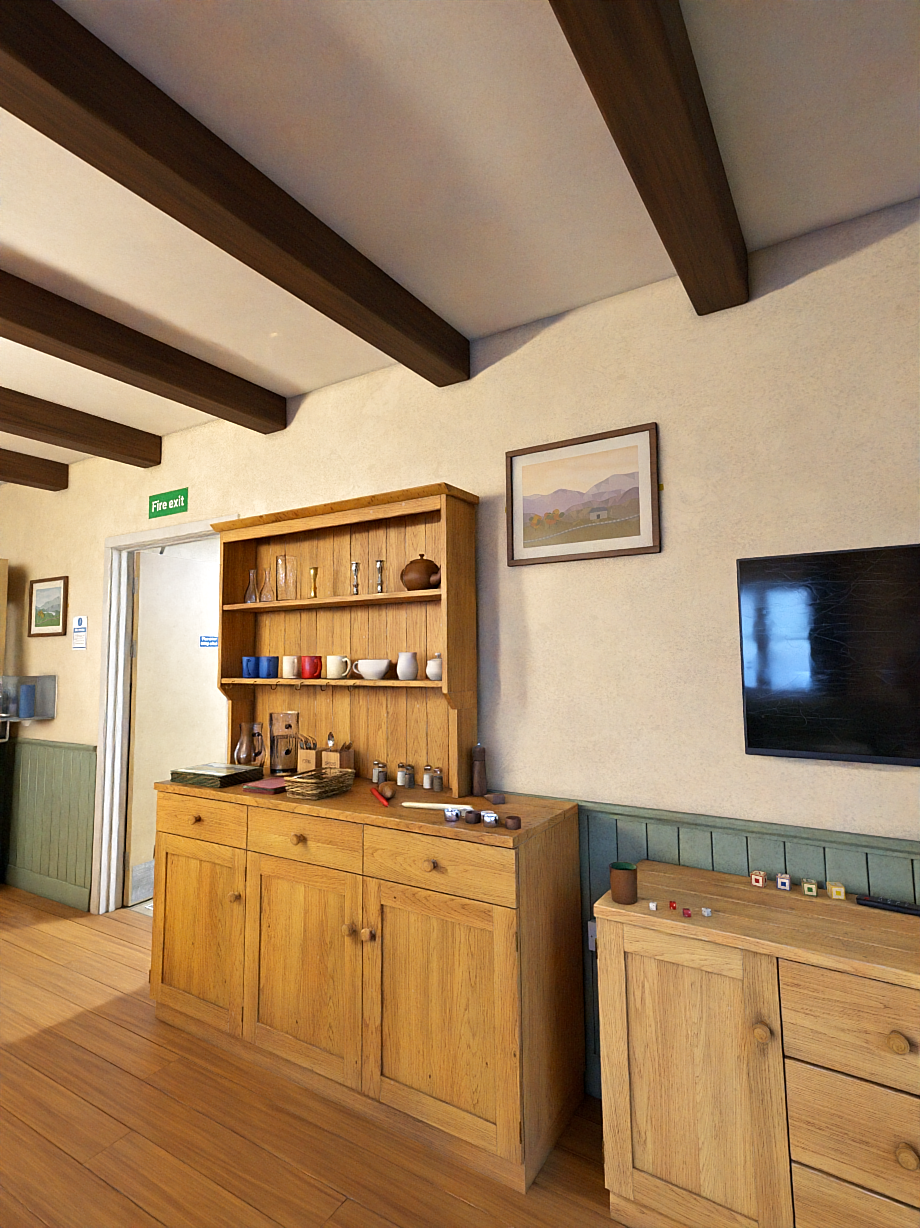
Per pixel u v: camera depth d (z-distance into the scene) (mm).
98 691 3708
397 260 1988
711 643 1961
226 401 2727
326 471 2862
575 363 2256
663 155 1385
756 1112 1447
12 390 2921
